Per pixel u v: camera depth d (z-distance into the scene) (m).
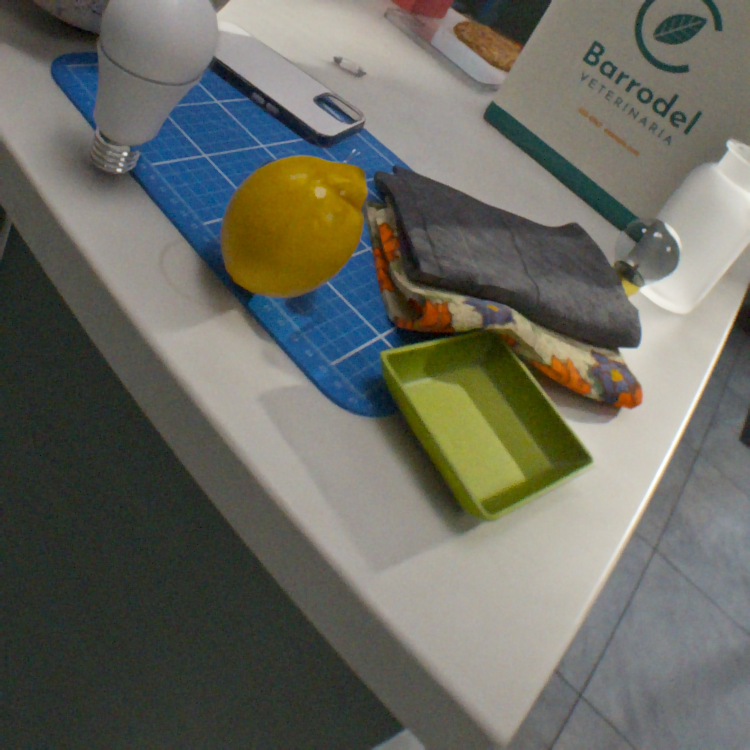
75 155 0.376
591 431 0.359
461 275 0.371
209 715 0.317
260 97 0.508
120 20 0.320
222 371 0.295
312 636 0.266
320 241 0.306
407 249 0.397
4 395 0.419
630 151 0.603
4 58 0.423
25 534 0.424
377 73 0.679
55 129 0.387
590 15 0.626
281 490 0.255
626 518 0.311
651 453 0.362
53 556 0.402
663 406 0.406
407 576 0.243
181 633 0.324
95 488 0.360
